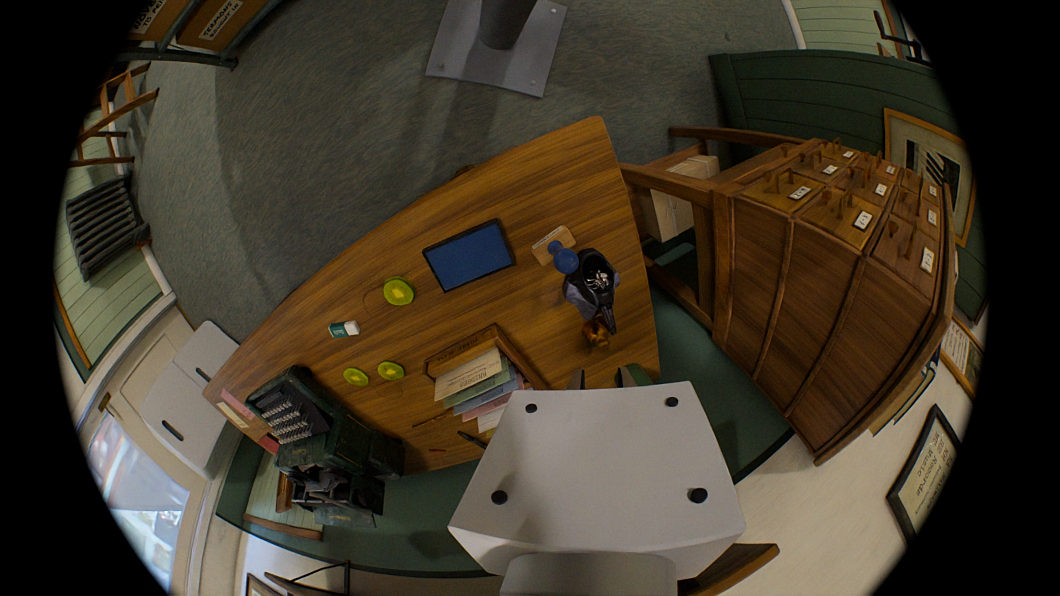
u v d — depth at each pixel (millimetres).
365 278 353
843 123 340
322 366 414
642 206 898
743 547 173
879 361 114
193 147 502
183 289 789
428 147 883
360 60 645
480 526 65
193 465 389
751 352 455
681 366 641
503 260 368
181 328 806
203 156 557
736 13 617
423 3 576
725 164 1100
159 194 475
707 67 822
